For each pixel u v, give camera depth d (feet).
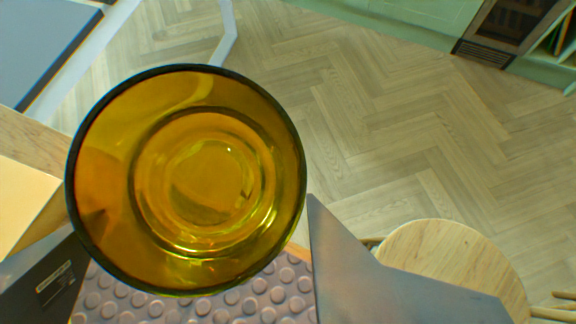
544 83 5.491
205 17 6.290
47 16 2.756
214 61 5.620
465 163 4.816
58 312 0.321
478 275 2.100
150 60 5.785
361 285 0.234
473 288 2.065
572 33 4.897
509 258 4.186
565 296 3.763
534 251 4.225
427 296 0.219
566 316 2.779
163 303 1.237
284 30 6.116
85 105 5.337
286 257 1.313
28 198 1.290
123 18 3.187
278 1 6.494
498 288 2.061
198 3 6.478
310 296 1.245
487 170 4.762
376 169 4.778
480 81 5.530
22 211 1.265
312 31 6.101
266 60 5.772
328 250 0.277
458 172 4.749
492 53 5.447
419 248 2.178
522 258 4.186
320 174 4.745
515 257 4.192
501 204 4.521
